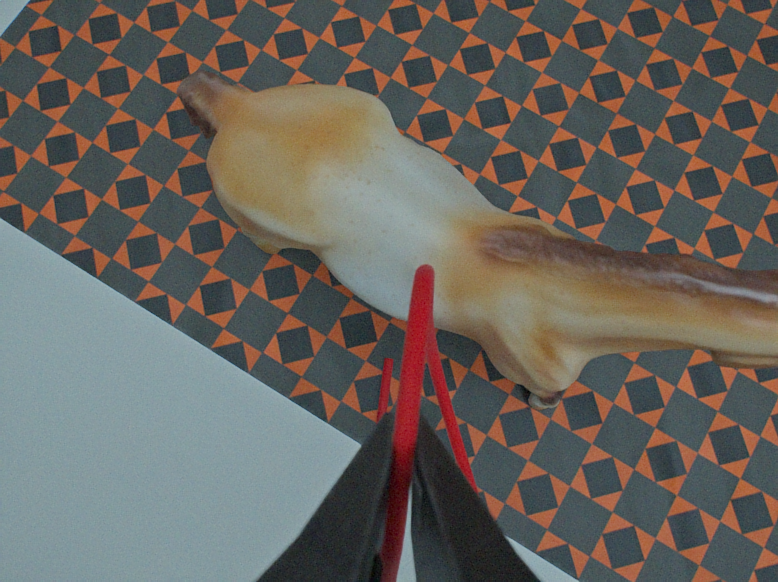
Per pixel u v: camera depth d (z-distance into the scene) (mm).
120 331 278
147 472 266
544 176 294
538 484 267
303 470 267
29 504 263
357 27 308
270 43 306
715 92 304
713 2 313
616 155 296
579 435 271
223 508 264
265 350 276
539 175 294
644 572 260
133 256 284
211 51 304
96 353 276
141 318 279
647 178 294
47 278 282
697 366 277
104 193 290
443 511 88
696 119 301
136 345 277
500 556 80
